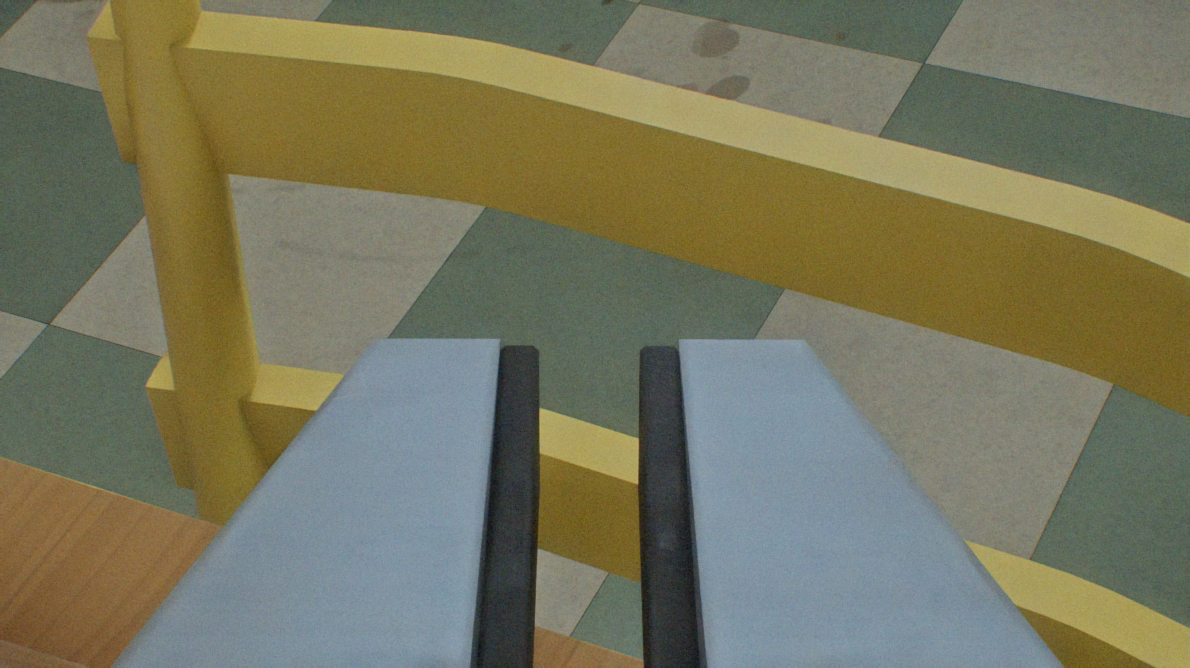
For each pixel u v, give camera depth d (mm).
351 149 712
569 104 668
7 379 1739
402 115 698
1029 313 638
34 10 2043
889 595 106
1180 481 1566
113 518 596
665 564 114
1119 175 1770
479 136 693
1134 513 1551
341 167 718
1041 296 632
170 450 802
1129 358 629
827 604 105
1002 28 1900
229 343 763
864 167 638
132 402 1710
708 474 117
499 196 706
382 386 127
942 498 1576
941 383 1646
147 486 1653
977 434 1611
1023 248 624
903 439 1614
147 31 701
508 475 121
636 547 754
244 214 1837
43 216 1858
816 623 103
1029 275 629
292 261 1795
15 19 2037
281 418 775
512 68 681
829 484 116
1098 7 1906
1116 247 608
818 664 100
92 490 604
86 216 1853
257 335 1744
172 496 1644
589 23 1956
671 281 1740
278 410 773
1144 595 1505
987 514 1563
